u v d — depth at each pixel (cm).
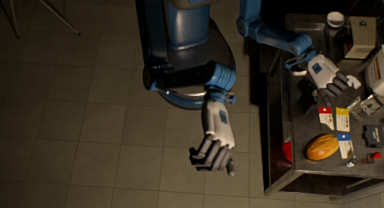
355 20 160.8
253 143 234.1
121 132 237.2
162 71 127.7
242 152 231.7
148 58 134.2
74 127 238.7
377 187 176.3
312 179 204.4
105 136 236.0
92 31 270.9
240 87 251.2
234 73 98.9
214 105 93.9
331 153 141.2
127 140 234.9
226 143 90.5
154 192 220.9
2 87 251.0
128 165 228.0
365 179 188.9
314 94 143.1
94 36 269.0
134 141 234.6
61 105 245.4
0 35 269.1
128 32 270.5
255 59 260.7
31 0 283.0
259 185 222.7
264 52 253.8
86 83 252.4
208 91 97.2
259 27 170.9
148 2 135.1
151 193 220.6
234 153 231.2
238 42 267.0
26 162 228.8
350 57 164.5
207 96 97.0
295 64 164.6
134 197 219.6
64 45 265.6
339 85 138.7
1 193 220.7
